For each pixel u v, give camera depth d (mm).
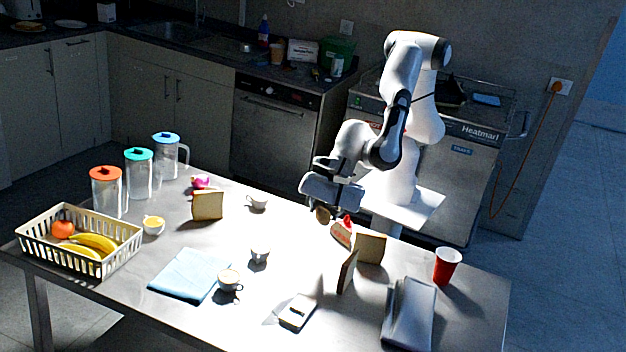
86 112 3645
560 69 3089
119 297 1410
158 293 1442
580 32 2978
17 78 3072
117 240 1599
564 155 5112
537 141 3300
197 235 1698
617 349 2796
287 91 3184
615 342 2841
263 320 1407
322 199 1580
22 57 3059
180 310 1398
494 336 1489
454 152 2800
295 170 3401
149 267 1531
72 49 3367
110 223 1587
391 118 1530
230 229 1753
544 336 2792
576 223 3937
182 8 3939
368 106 2890
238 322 1388
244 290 1499
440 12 3221
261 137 3404
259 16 3712
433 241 3041
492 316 1563
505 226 3608
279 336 1366
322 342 1369
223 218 1805
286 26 3659
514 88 3228
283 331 1383
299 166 3375
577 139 5564
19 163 3271
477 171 2793
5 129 3106
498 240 3564
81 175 3525
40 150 3386
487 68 3242
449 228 2994
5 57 2964
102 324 2425
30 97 3192
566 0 2944
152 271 1517
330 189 1586
